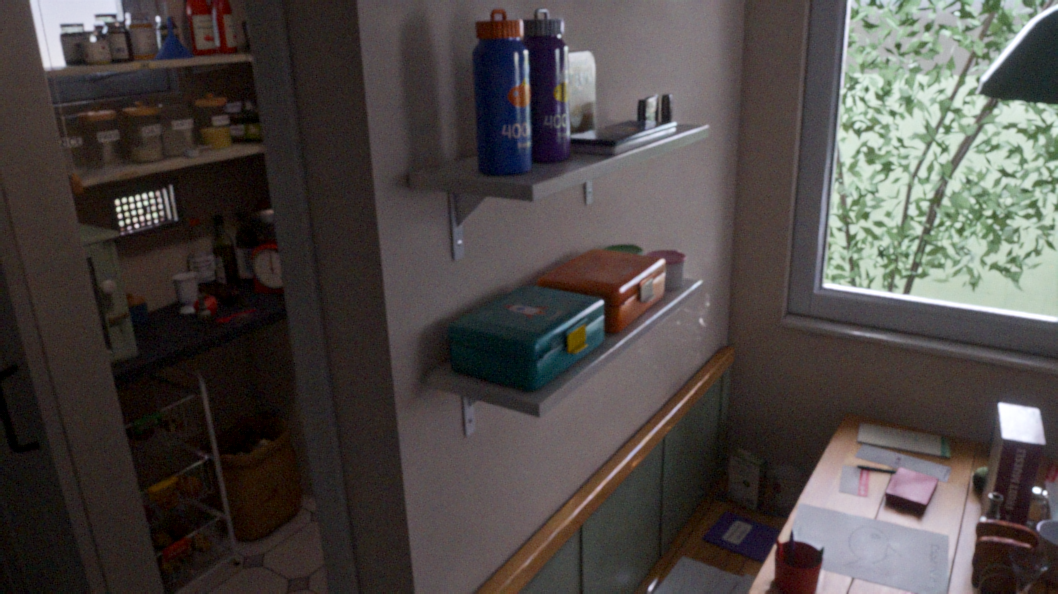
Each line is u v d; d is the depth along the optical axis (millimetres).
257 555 2763
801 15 1889
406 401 1069
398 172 984
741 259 2160
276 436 2984
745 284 2175
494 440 1275
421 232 1040
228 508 2639
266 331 2928
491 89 924
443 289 1099
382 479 1115
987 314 1921
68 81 2372
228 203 2861
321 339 1078
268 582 2623
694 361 2043
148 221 2696
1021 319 1882
